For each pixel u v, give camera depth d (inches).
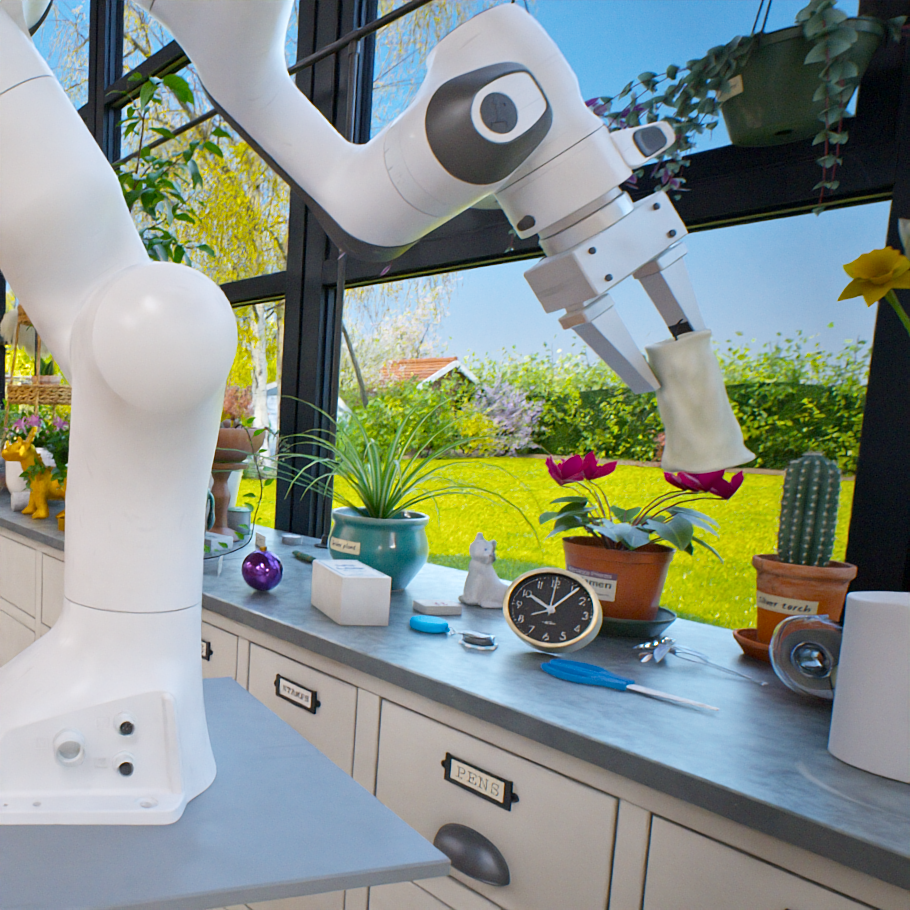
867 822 19.28
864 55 30.12
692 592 205.83
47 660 22.38
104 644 21.74
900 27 29.94
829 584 30.27
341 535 43.28
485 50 23.27
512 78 22.32
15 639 69.60
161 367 18.08
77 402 20.72
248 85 24.29
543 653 32.40
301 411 63.27
